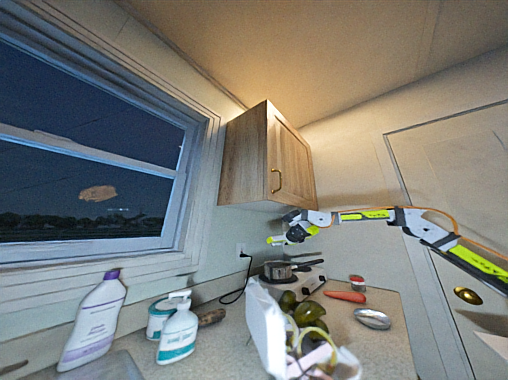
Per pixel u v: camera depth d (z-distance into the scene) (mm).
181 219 665
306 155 1105
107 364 326
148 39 679
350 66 871
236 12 654
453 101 815
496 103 721
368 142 1008
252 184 653
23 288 322
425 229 400
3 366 287
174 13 658
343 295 623
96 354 341
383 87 1000
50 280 349
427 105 878
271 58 832
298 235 515
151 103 722
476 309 591
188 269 579
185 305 379
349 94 1054
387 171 887
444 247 369
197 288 589
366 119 1060
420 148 839
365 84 980
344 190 1007
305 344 380
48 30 464
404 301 707
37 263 375
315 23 688
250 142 751
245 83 977
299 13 656
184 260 580
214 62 853
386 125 974
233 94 1058
